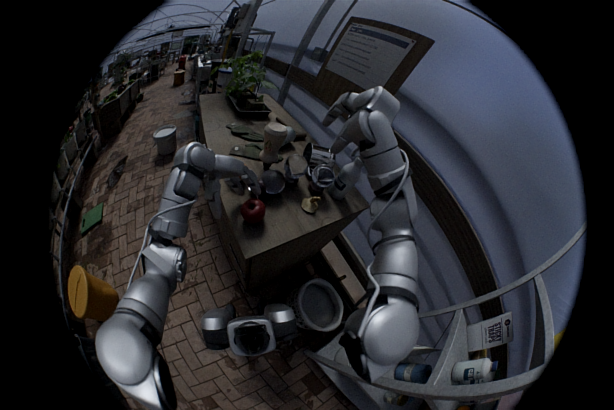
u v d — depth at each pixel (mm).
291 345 959
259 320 378
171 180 180
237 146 537
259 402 611
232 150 516
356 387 764
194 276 918
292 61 779
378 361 113
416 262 181
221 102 694
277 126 417
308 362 924
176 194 193
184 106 1773
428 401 189
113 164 781
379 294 173
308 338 1031
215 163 255
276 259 584
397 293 149
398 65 376
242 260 451
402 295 147
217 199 285
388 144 182
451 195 456
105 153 705
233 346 309
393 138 182
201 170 228
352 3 264
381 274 180
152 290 116
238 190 396
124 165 882
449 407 157
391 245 199
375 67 445
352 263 988
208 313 401
